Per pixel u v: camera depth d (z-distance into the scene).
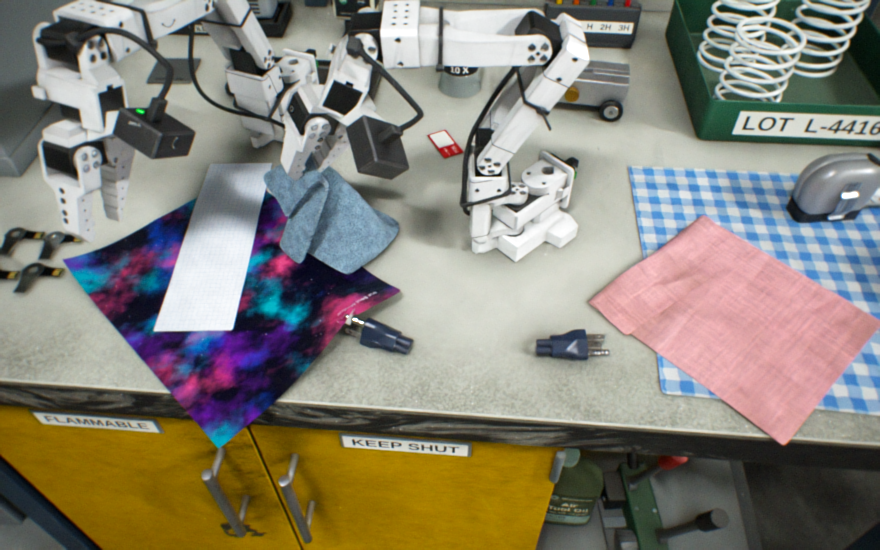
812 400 0.579
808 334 0.626
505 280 0.674
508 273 0.681
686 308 0.647
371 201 0.752
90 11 0.516
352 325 0.636
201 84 0.908
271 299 0.655
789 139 0.817
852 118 0.789
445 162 0.799
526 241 0.679
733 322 0.636
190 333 0.627
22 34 0.765
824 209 0.708
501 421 0.571
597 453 1.310
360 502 0.817
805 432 0.562
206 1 0.599
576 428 0.569
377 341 0.607
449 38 0.509
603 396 0.585
